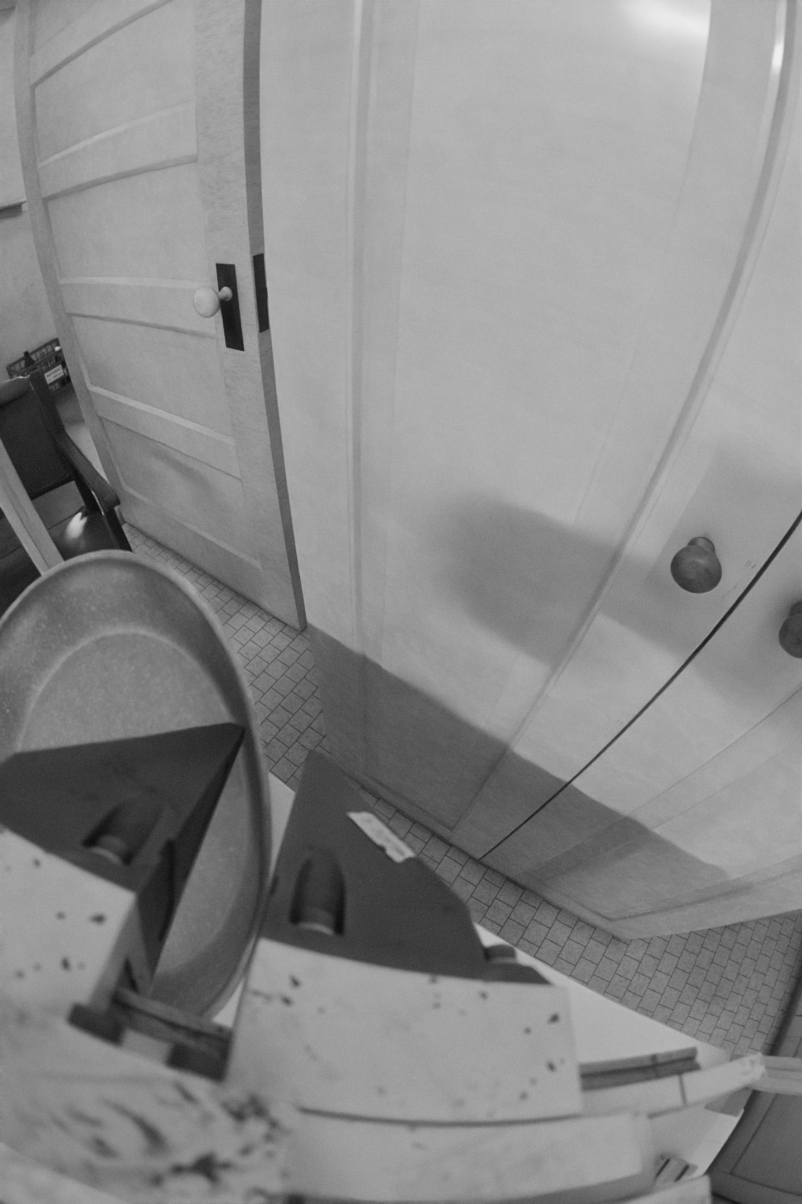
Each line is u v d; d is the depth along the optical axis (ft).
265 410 2.807
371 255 0.938
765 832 1.368
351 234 0.901
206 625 0.392
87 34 1.005
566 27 0.359
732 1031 2.461
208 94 1.340
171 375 3.090
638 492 0.986
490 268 0.809
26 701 0.489
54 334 7.688
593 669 1.403
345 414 1.305
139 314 2.754
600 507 1.059
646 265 0.641
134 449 4.166
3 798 0.170
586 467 1.003
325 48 0.543
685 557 0.884
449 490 1.287
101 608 0.475
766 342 0.596
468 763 2.372
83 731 0.457
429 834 3.637
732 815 1.428
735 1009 2.587
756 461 0.746
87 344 3.391
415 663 2.003
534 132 0.557
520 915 3.254
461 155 0.654
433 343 1.006
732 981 2.755
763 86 0.279
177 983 0.331
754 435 0.718
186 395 3.161
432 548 1.482
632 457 0.933
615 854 2.140
